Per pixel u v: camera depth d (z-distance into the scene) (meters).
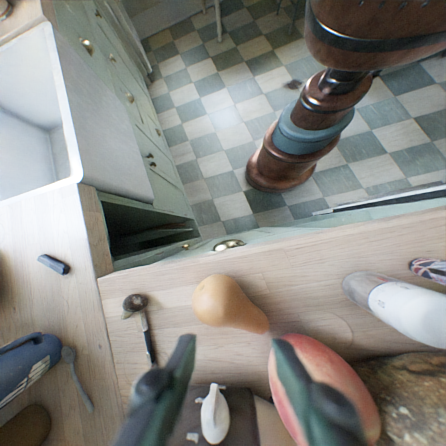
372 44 0.235
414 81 0.990
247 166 0.961
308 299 0.169
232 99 1.243
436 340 0.099
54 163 0.613
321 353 0.123
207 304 0.130
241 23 1.331
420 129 0.946
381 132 0.987
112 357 0.207
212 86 1.300
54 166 0.610
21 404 0.223
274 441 0.118
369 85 0.387
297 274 0.174
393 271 0.157
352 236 0.169
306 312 0.167
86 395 0.201
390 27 0.213
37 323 0.237
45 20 0.370
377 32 0.221
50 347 0.209
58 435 0.205
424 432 0.098
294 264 0.176
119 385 0.198
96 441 0.194
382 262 0.160
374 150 0.981
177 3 1.371
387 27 0.213
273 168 0.756
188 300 0.195
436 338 0.099
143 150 0.654
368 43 0.235
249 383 0.169
